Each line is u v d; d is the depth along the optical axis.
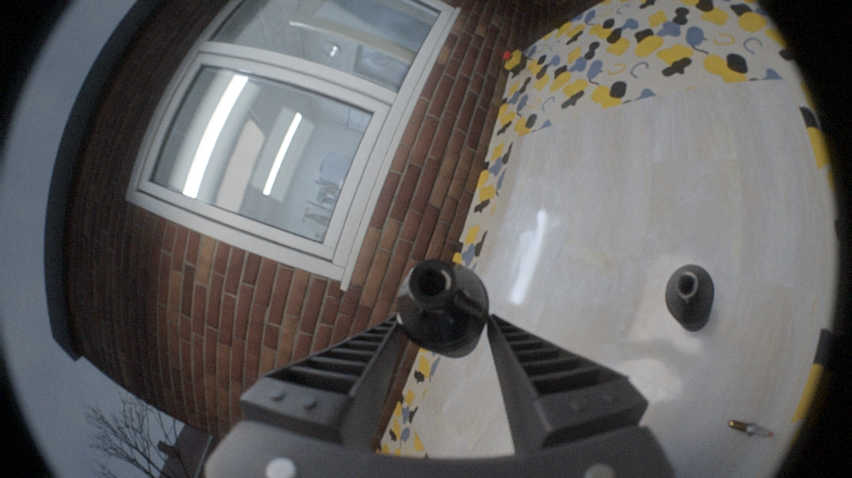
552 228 0.441
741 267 0.098
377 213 0.829
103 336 0.432
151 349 0.560
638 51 0.245
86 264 0.381
